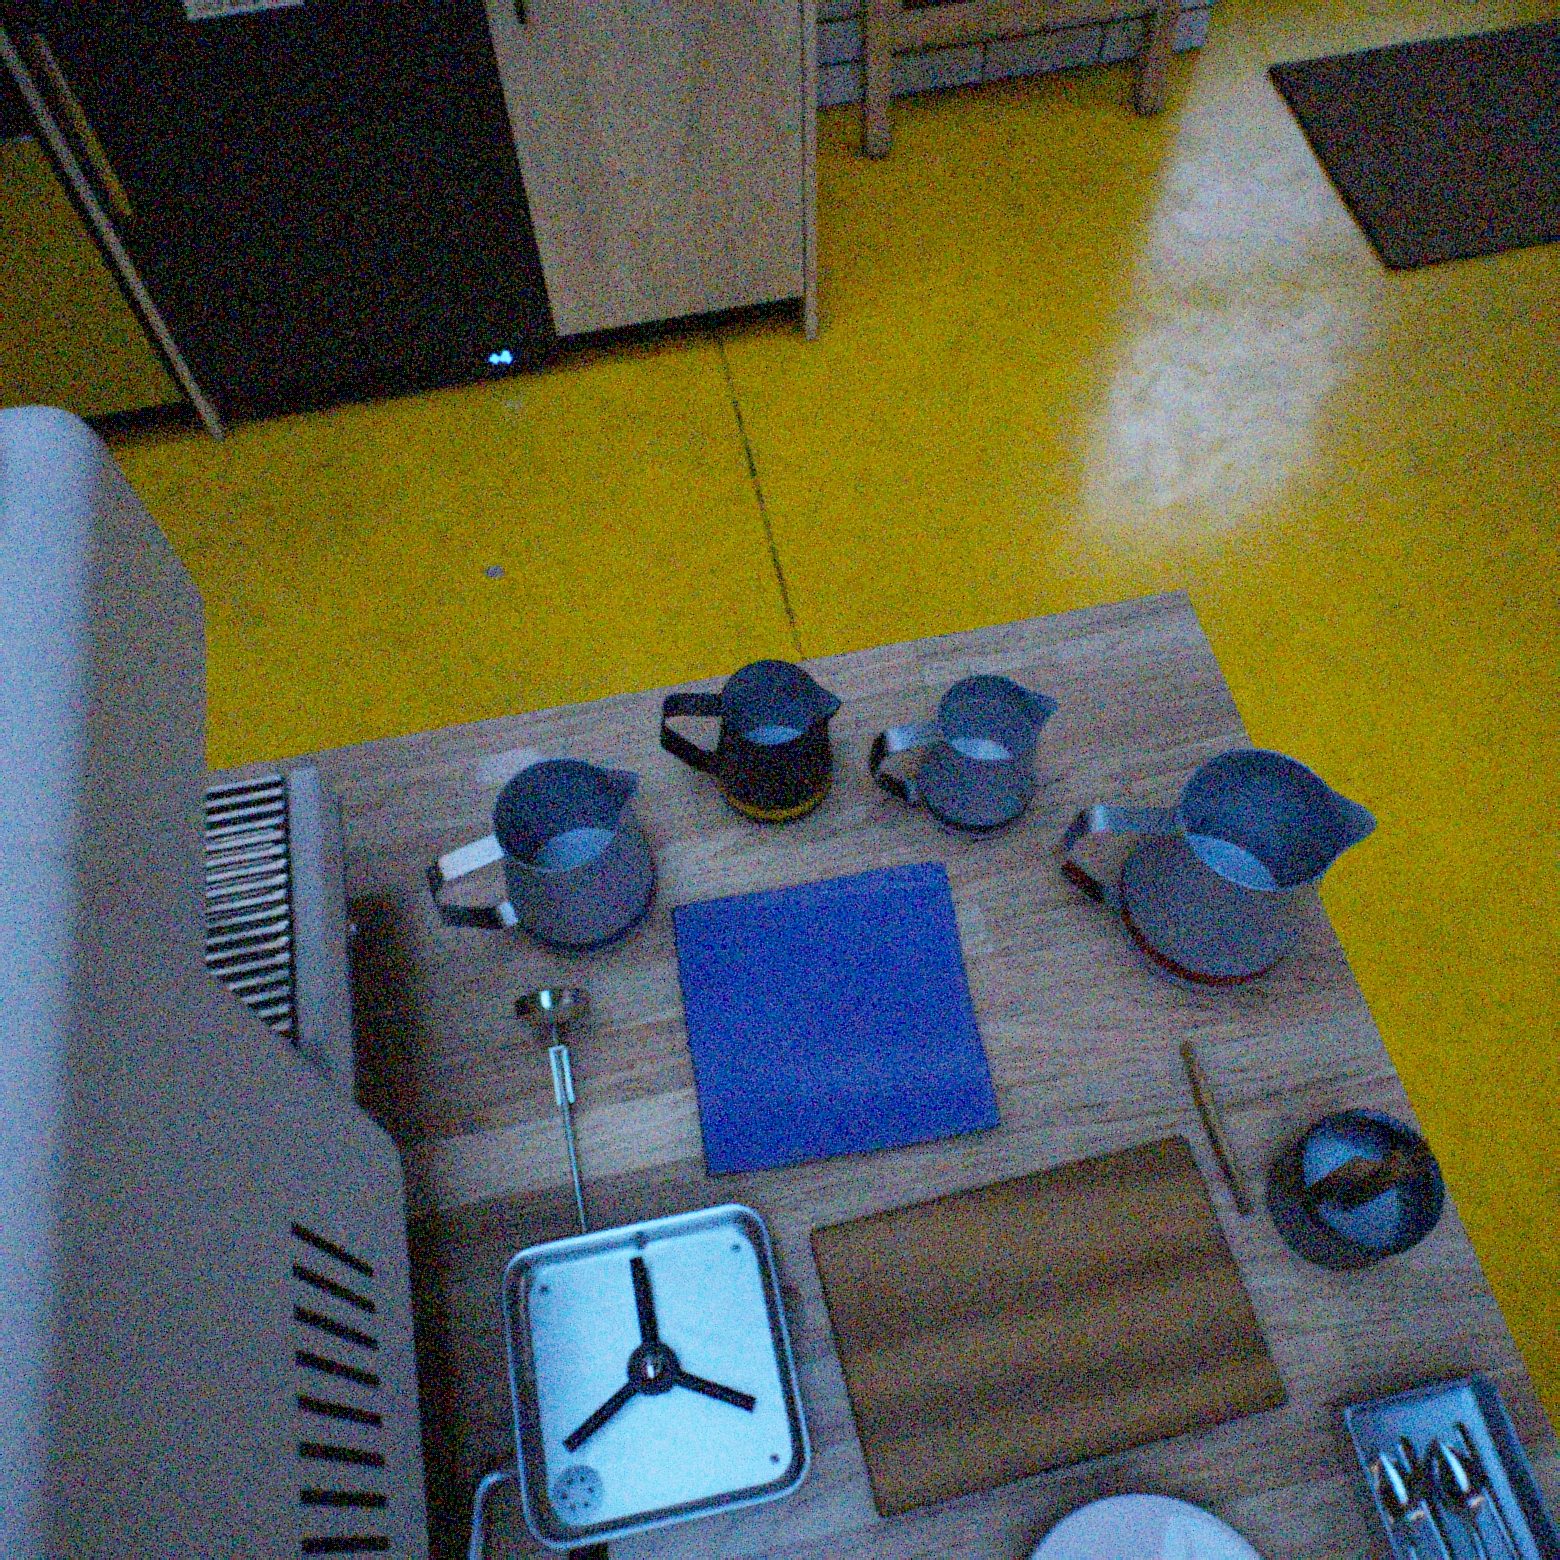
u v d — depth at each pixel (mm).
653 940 879
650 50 1890
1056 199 2575
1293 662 2062
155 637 511
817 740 866
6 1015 373
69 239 1943
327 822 805
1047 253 2505
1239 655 2070
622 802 837
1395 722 2007
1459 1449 725
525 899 824
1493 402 2303
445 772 944
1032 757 862
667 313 2294
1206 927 789
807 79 1976
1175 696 959
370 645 2119
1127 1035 841
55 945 392
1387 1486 715
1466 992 1805
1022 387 2346
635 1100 829
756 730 951
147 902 457
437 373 2337
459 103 1899
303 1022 731
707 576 2167
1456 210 2516
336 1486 528
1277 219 2534
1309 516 2195
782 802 891
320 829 790
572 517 2232
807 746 858
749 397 2350
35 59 1733
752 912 879
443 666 2096
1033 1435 723
